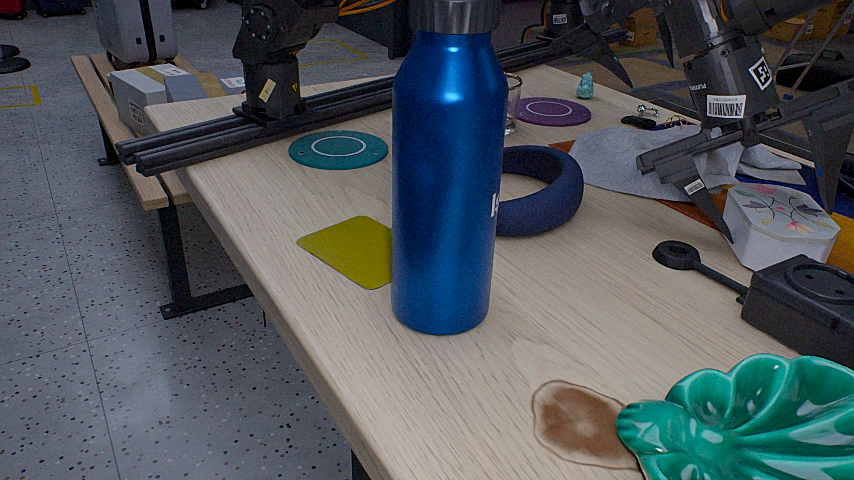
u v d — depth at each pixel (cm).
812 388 38.6
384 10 502.0
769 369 38.7
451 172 38.9
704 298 50.0
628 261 54.4
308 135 76.2
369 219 59.3
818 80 430.9
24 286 215.6
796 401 38.5
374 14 517.4
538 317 47.2
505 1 706.2
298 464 155.1
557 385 41.0
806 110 51.7
